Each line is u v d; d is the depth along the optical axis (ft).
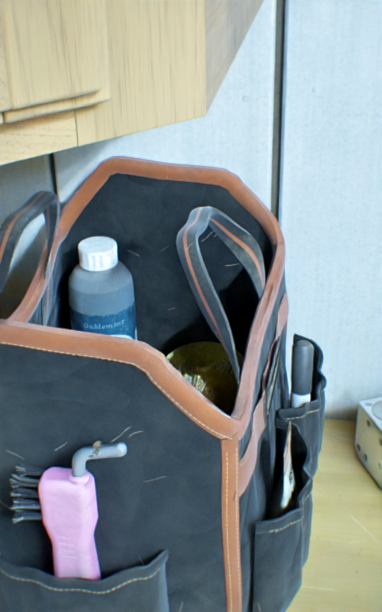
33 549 1.930
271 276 2.332
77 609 1.843
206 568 1.880
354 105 2.390
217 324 1.888
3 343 1.691
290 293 2.711
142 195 2.511
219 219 2.178
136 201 2.526
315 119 2.427
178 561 1.857
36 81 1.158
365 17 2.272
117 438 1.754
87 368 1.686
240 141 2.495
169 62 1.347
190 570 1.872
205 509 1.808
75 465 1.706
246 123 2.466
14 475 1.750
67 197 2.673
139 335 2.791
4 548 1.952
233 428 1.736
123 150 2.567
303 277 2.676
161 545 1.836
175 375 1.656
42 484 1.732
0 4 1.090
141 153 2.562
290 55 2.352
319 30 2.307
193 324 2.731
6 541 1.941
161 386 1.663
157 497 1.789
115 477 1.791
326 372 2.832
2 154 1.244
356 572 2.323
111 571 1.900
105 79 1.242
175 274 2.647
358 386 2.839
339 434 2.830
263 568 1.967
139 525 1.820
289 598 2.081
